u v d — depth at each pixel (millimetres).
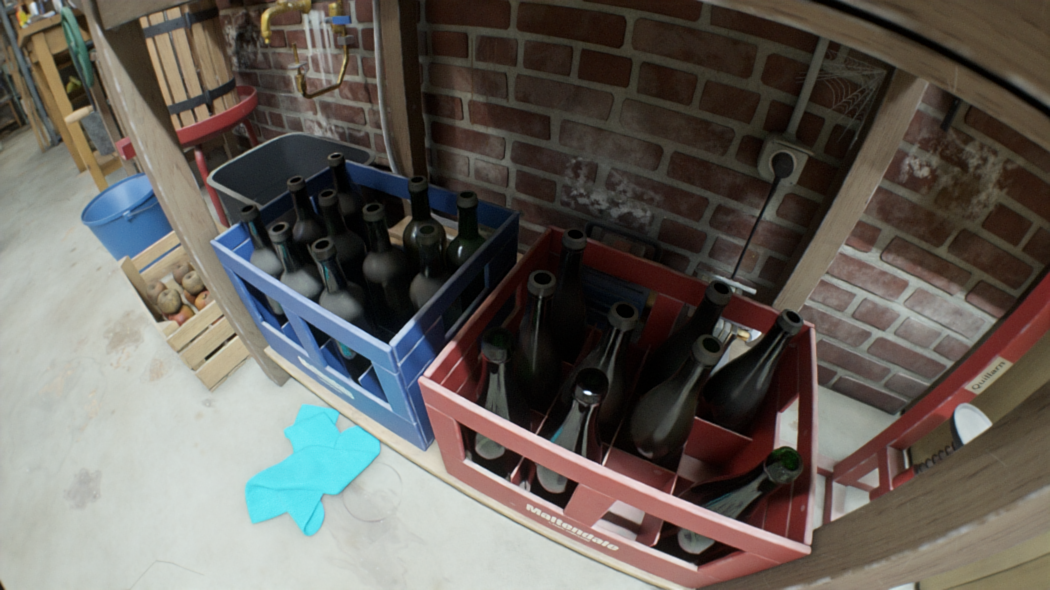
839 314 703
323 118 1091
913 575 163
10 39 1240
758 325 487
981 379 354
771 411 465
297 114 1139
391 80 777
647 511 318
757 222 630
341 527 565
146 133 361
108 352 734
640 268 528
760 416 496
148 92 342
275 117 1203
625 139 723
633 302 672
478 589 518
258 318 594
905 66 66
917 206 504
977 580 326
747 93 564
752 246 726
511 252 613
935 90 394
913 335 626
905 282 584
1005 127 348
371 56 869
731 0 79
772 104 552
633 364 653
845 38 70
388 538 563
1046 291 262
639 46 601
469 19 704
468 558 554
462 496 632
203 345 666
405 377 437
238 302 593
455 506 617
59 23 744
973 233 462
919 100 366
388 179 663
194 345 645
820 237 559
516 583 529
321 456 645
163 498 527
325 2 814
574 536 470
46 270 919
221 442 637
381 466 656
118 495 502
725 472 529
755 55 521
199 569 456
